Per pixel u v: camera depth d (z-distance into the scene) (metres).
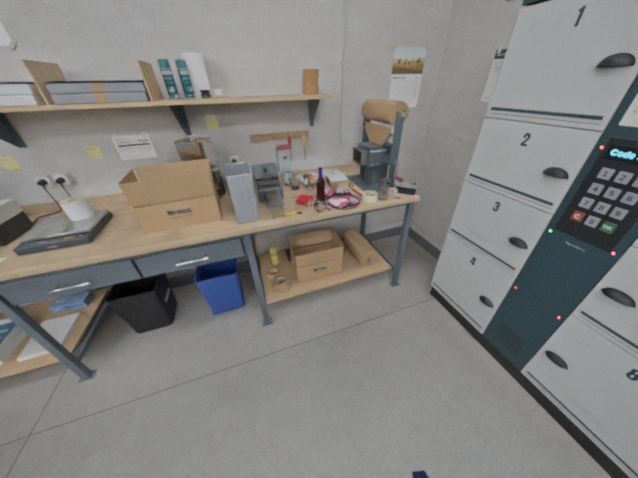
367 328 1.788
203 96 1.375
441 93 2.006
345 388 1.440
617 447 1.032
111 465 1.167
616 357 0.975
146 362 1.599
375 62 1.784
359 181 1.903
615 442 1.035
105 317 1.918
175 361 1.601
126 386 1.473
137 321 1.713
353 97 1.861
